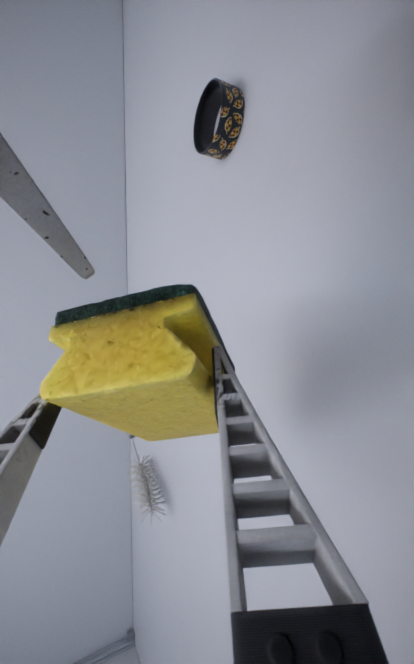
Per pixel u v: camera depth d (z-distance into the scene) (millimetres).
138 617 809
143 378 111
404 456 171
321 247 216
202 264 382
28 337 660
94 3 640
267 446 90
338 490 213
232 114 284
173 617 548
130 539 839
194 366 107
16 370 658
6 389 653
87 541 781
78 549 773
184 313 121
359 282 191
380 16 172
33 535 717
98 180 686
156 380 109
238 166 302
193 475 438
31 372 672
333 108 202
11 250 626
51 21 609
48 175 640
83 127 659
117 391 114
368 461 191
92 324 131
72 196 666
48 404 125
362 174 186
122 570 839
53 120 632
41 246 650
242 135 294
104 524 797
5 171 86
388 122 170
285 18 236
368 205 183
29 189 92
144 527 707
